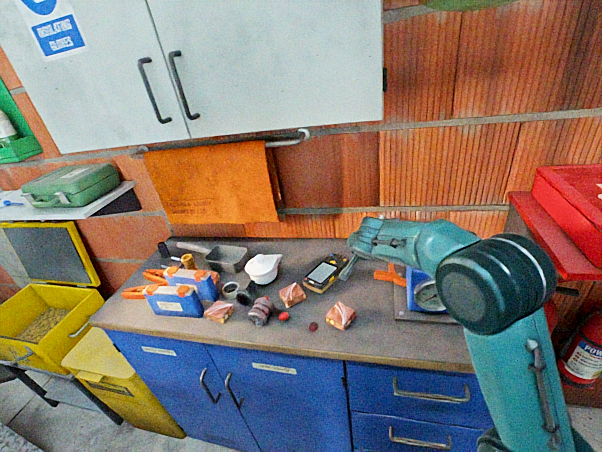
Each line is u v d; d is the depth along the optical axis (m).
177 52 0.569
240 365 0.819
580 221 0.572
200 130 0.666
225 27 0.536
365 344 0.665
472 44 0.646
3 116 1.012
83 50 0.621
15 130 1.055
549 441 0.293
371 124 0.797
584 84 0.636
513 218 0.802
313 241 1.032
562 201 0.632
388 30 0.669
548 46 0.615
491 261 0.285
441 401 0.699
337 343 0.679
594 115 0.663
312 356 0.693
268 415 0.969
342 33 0.500
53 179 0.958
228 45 0.553
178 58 0.587
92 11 0.571
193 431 1.249
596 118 0.665
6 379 1.828
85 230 1.337
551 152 0.729
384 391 0.729
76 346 1.203
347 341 0.679
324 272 0.850
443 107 0.730
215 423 1.129
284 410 0.919
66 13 0.584
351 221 0.982
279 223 1.056
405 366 0.634
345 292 0.808
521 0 0.585
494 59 0.652
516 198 0.767
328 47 0.517
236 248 0.988
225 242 1.114
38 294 1.557
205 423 1.155
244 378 0.858
